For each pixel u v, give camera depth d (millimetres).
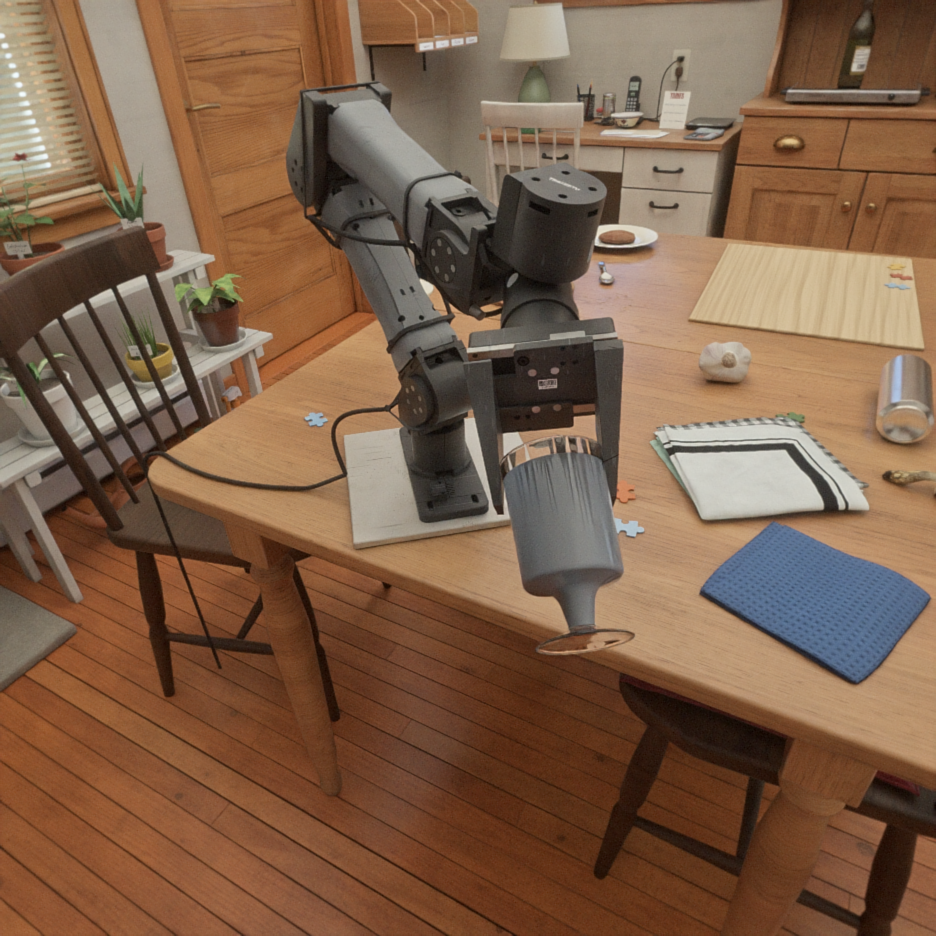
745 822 1016
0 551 1897
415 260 3306
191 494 789
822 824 666
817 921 1062
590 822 1204
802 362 995
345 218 696
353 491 763
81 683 1506
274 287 2757
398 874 1146
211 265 2324
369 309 3223
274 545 900
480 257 521
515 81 3142
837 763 592
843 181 2346
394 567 671
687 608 610
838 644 559
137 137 1999
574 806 1229
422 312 701
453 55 3218
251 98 2431
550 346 441
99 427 1639
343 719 1400
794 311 1135
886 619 577
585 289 1280
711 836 1175
